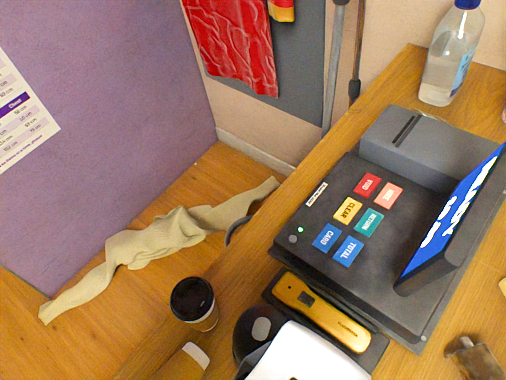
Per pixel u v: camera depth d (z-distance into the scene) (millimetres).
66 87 1347
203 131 2023
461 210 474
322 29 1172
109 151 1610
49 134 1375
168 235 1674
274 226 753
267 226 755
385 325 605
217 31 1366
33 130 1324
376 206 689
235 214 1809
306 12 1168
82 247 1735
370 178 723
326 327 597
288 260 693
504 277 638
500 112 844
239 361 515
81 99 1410
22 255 1514
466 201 482
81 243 1720
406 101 902
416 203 682
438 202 677
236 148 2084
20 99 1247
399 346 599
